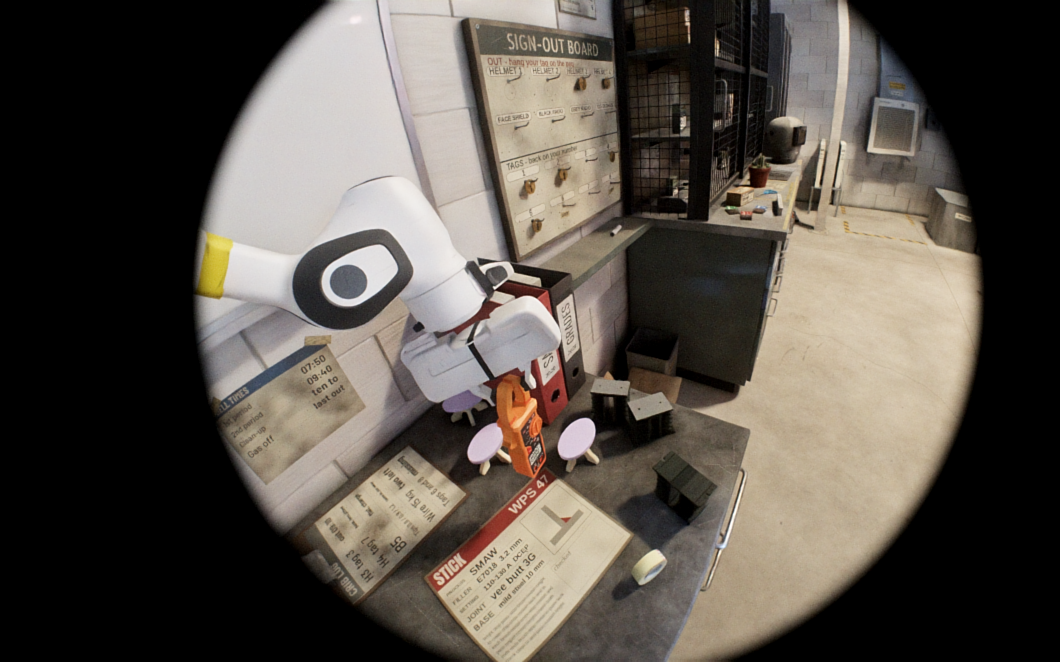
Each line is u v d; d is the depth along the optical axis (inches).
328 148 21.51
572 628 17.14
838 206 164.94
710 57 43.07
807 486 50.11
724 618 36.43
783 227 49.63
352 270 11.82
